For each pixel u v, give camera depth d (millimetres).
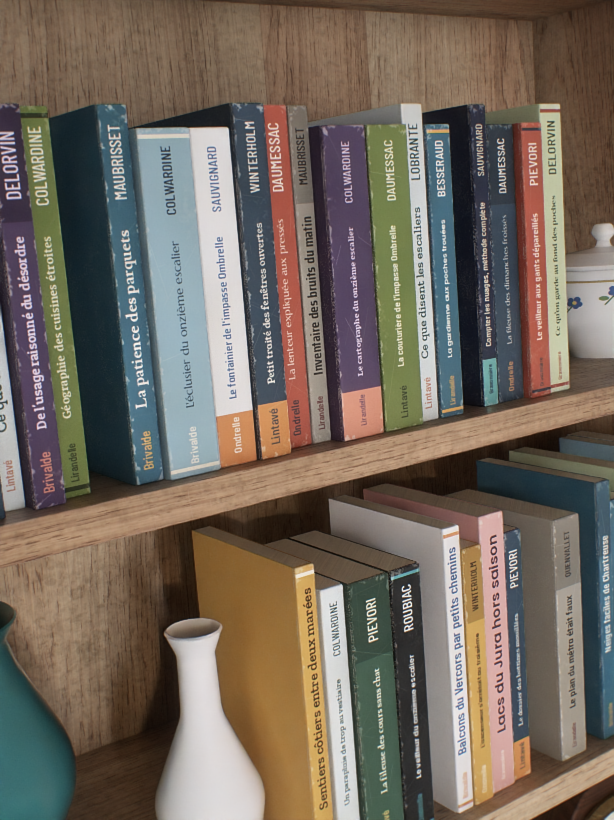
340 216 604
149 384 551
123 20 798
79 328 579
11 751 616
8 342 512
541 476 802
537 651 770
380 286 625
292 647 640
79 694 830
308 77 898
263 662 671
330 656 643
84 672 831
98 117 521
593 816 843
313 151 601
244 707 701
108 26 791
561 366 732
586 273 848
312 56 898
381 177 618
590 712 801
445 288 660
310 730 642
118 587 841
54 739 648
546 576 750
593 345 866
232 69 855
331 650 643
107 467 578
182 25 826
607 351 867
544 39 1034
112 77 797
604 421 1050
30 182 510
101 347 560
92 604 829
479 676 709
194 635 677
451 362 669
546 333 717
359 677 651
